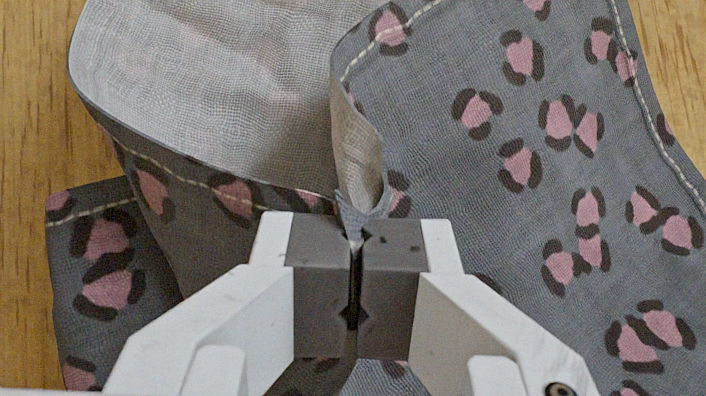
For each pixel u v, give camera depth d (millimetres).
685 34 166
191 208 110
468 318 73
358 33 117
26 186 159
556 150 139
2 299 155
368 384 128
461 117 130
